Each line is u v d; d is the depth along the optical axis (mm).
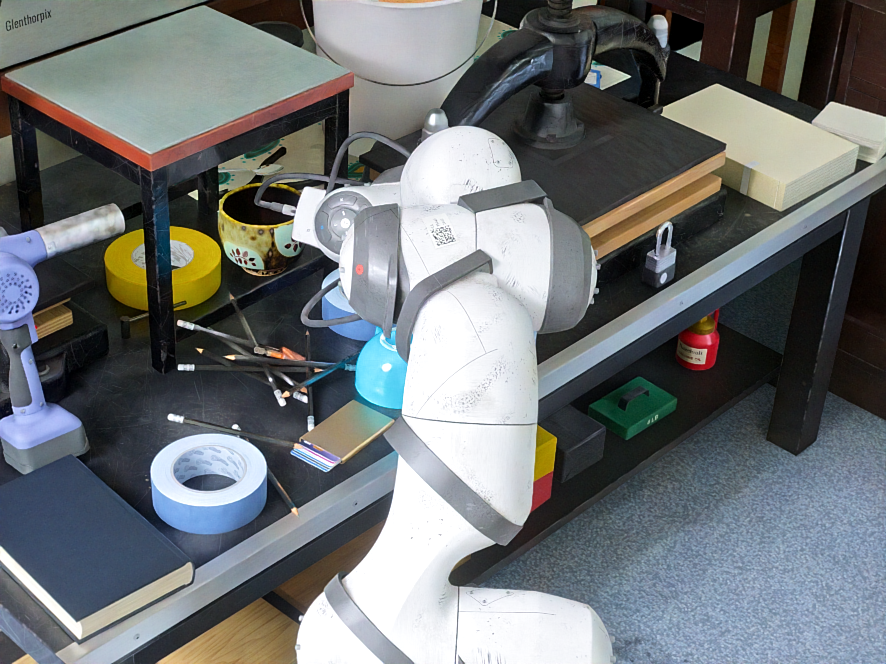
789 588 2549
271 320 2059
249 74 1956
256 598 1817
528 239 1368
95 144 1852
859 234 2620
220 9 2749
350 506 1794
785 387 2783
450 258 1352
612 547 2609
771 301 3240
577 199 2093
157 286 1881
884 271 2798
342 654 1288
